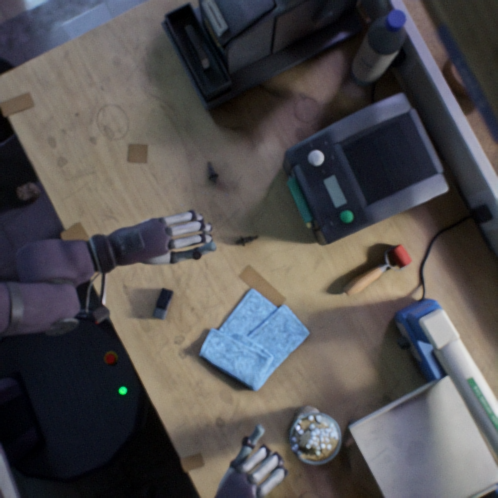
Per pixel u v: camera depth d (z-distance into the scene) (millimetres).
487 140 1064
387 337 969
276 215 978
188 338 968
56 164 981
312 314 970
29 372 1586
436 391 894
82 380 1585
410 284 973
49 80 988
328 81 988
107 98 986
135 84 987
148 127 984
